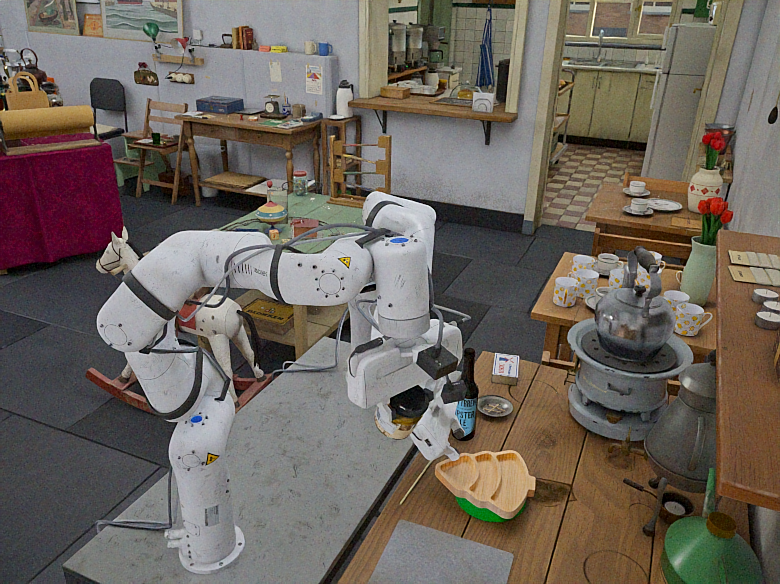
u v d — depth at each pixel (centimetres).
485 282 431.3
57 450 273.1
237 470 153.0
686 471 118.2
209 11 553.9
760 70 340.2
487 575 116.7
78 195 428.7
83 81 624.7
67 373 324.9
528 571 118.1
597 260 275.6
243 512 141.2
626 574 118.1
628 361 145.7
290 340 314.6
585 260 258.2
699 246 228.4
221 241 95.9
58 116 408.2
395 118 521.9
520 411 161.4
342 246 89.6
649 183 375.6
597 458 146.2
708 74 455.1
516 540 124.5
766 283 120.0
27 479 257.7
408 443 162.9
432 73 665.6
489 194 514.1
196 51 560.2
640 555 122.1
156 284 91.7
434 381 102.0
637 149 774.1
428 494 134.8
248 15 540.3
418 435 121.1
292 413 173.1
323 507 142.9
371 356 91.6
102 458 269.0
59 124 410.6
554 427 155.9
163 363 109.8
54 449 273.7
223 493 123.3
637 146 772.8
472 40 853.0
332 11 509.4
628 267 150.7
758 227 219.3
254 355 282.0
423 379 98.5
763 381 91.4
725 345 100.1
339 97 515.3
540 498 134.4
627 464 144.6
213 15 553.8
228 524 127.1
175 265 92.2
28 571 219.1
